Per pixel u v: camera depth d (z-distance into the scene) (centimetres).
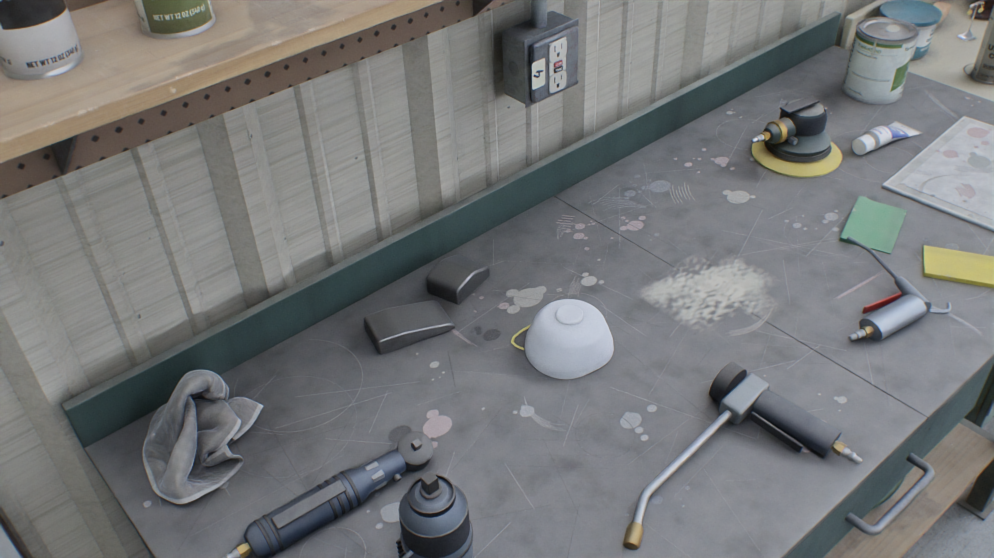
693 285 131.3
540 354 118.1
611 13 147.9
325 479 107.1
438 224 135.2
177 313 119.7
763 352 120.3
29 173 91.4
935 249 135.1
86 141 93.6
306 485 106.6
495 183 141.5
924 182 147.7
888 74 165.2
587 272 134.7
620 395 115.4
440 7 115.6
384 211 134.9
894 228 139.4
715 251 137.2
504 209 143.6
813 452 107.1
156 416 112.8
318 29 81.3
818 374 116.8
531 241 141.1
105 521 126.0
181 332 121.6
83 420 110.2
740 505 101.8
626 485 104.6
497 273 135.4
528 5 134.4
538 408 114.3
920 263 133.0
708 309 127.2
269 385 119.5
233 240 119.5
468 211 138.2
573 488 104.6
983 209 141.4
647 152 159.6
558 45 129.8
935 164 151.6
